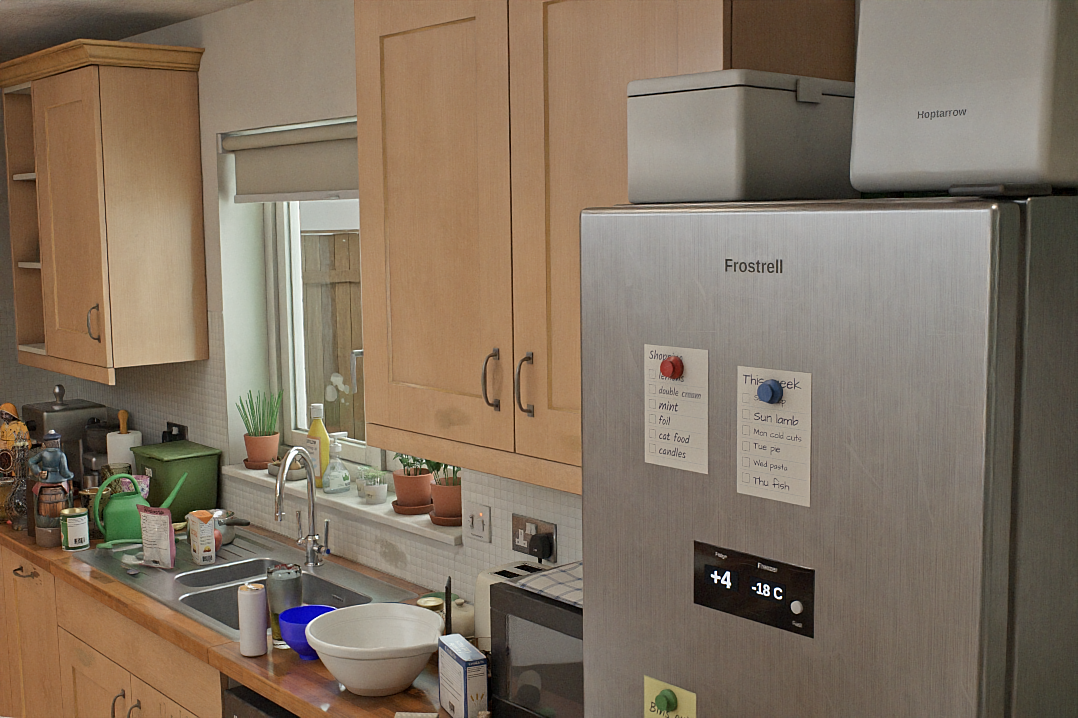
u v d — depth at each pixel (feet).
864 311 4.293
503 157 7.381
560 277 7.126
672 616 5.115
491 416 7.676
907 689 4.288
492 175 7.472
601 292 5.270
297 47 11.115
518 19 7.176
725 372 4.790
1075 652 4.495
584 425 5.421
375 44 8.279
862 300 4.296
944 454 4.105
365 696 7.945
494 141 7.431
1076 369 4.325
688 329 4.916
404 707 7.759
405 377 8.381
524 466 7.491
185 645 9.166
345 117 10.683
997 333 3.954
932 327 4.099
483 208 7.563
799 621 4.615
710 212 4.783
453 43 7.687
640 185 5.325
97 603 10.587
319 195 11.280
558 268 7.133
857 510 4.384
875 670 4.382
